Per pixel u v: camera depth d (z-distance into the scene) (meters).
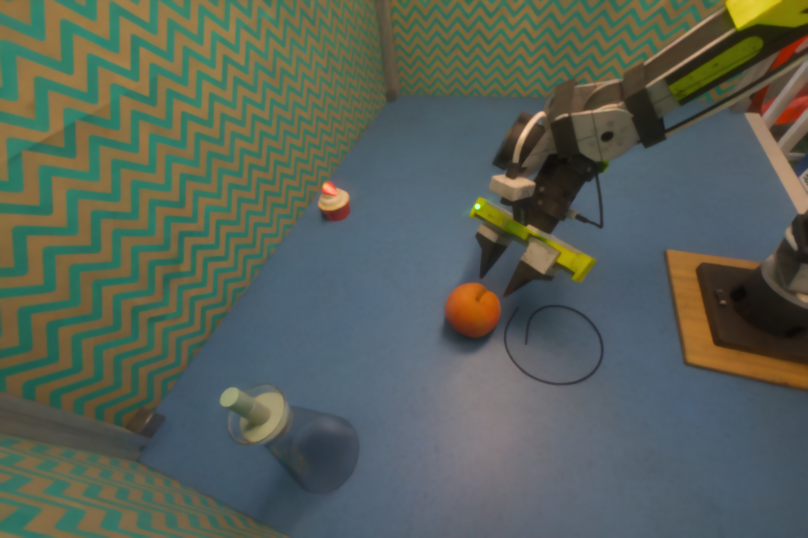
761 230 0.552
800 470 0.351
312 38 0.652
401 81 1.020
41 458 0.282
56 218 0.337
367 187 0.760
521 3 0.784
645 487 0.357
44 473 0.249
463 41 0.883
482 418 0.420
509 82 0.925
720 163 0.668
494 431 0.409
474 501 0.368
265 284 0.609
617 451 0.381
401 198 0.720
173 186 0.445
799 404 0.389
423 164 0.791
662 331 0.464
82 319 0.375
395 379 0.466
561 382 0.437
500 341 0.483
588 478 0.368
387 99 1.020
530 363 0.458
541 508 0.357
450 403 0.437
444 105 0.969
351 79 0.815
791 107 1.826
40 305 0.338
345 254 0.633
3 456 0.249
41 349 0.345
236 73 0.504
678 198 0.621
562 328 0.485
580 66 0.843
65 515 0.193
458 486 0.378
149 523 0.235
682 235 0.565
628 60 0.803
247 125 0.542
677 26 0.729
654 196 0.632
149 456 0.440
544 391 0.432
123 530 0.206
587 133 0.333
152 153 0.412
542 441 0.396
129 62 0.371
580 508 0.353
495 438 0.404
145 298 0.437
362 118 0.905
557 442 0.394
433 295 0.549
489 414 0.422
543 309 0.508
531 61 0.869
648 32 0.752
